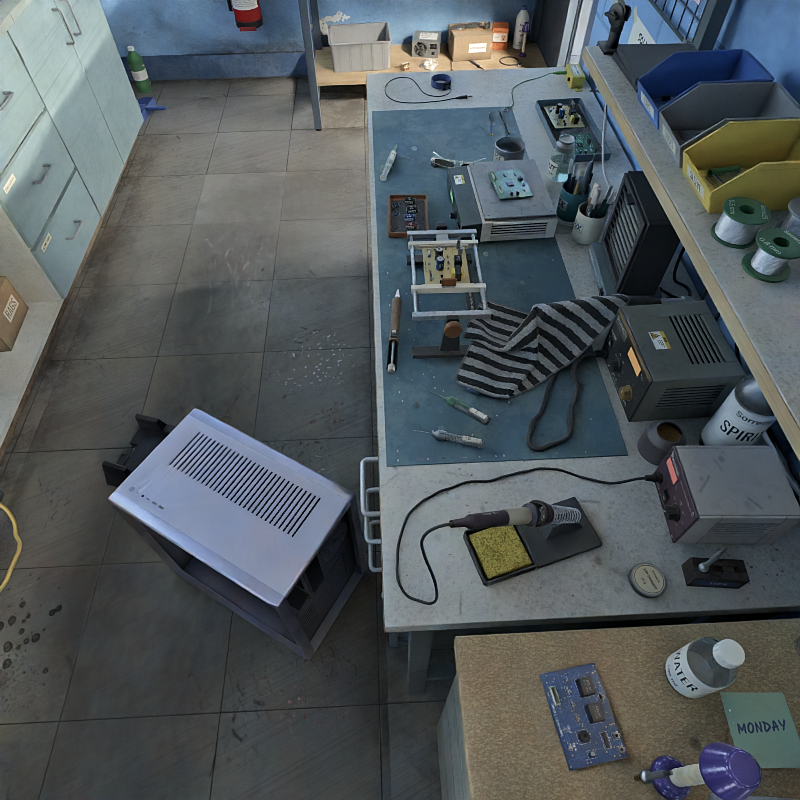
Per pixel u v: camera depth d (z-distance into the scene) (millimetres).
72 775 1358
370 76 1803
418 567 856
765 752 642
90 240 2388
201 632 1549
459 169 1383
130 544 1701
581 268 1251
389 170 1484
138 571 1652
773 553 863
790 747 645
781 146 831
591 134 1574
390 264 1263
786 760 638
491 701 677
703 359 932
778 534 836
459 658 706
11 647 1530
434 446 981
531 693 682
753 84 866
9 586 1630
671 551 867
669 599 824
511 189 1307
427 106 1685
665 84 971
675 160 875
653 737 653
